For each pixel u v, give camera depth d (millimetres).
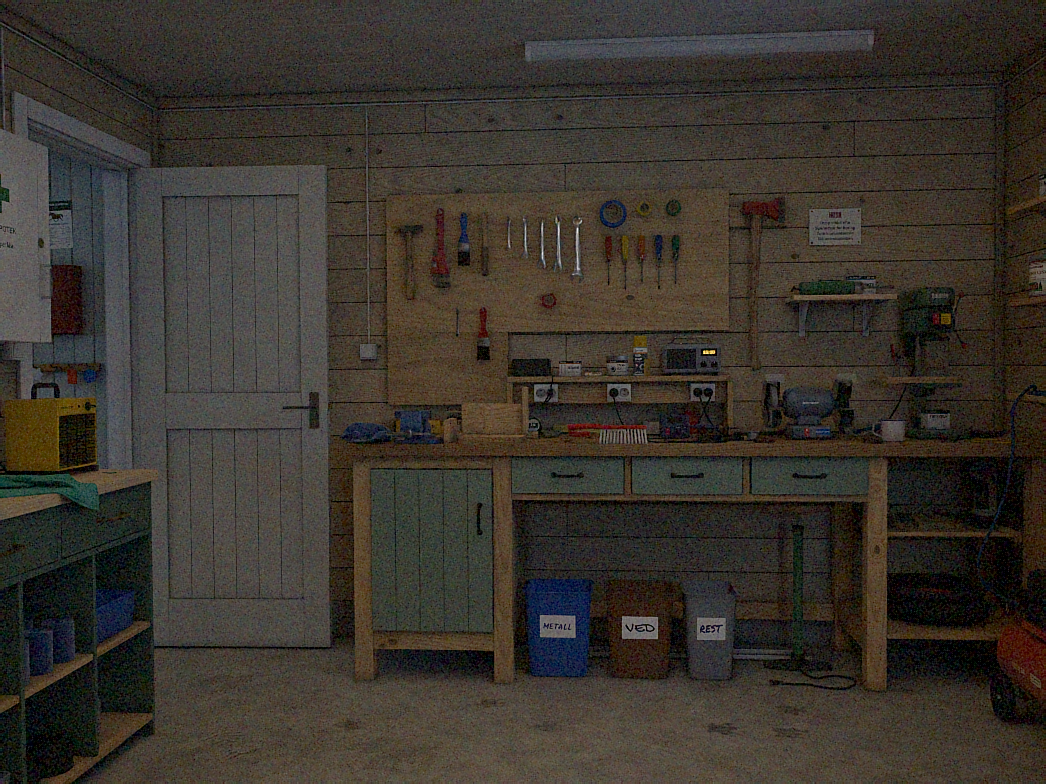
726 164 4109
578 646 3712
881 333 4075
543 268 4155
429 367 4207
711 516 4155
